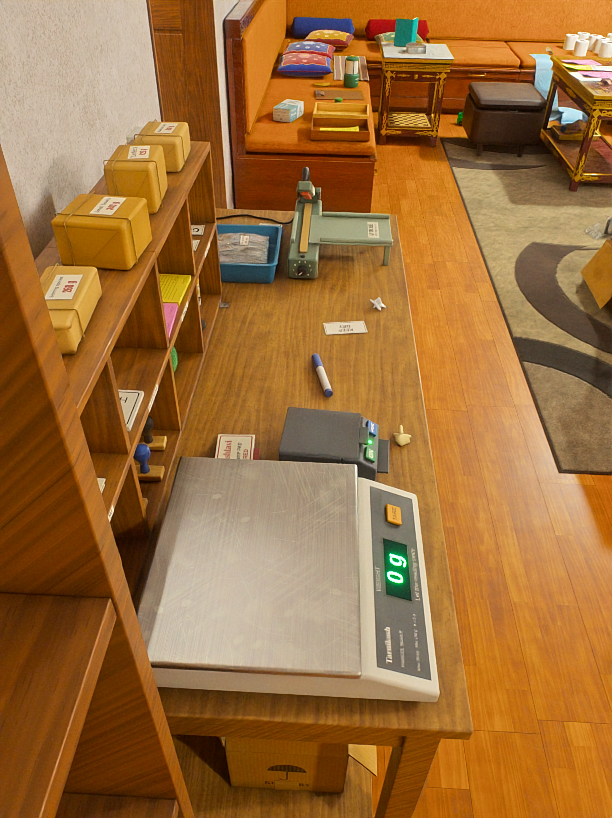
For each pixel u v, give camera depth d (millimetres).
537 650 1703
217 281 1574
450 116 5441
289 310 1571
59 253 920
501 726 1549
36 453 321
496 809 1411
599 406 2479
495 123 4429
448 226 3742
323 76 4626
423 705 830
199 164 1268
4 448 319
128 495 945
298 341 1468
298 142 3517
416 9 5572
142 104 1901
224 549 902
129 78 1771
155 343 1077
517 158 4636
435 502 1099
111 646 444
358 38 5706
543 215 3865
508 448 2301
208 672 794
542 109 4380
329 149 3513
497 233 3661
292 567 880
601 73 4141
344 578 868
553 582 1867
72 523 356
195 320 1348
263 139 3533
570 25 5594
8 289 259
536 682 1635
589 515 2065
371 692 807
